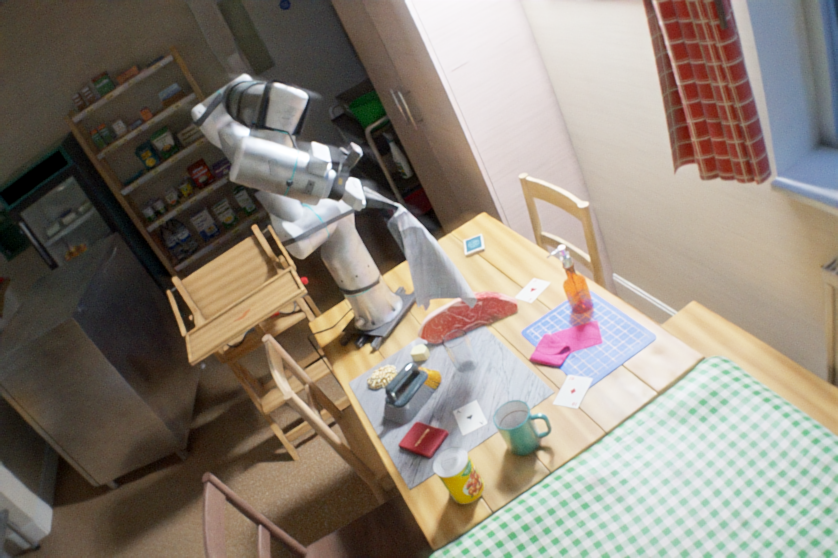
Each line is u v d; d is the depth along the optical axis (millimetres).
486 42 2063
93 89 4042
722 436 1159
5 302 4192
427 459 1457
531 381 1511
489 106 2161
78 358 2710
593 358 1480
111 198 4199
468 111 2140
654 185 1994
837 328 1387
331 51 4506
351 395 1763
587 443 1301
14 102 3853
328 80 4573
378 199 1349
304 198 1292
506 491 1295
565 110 2241
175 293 4516
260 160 1230
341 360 1913
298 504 2568
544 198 2029
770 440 1097
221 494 1560
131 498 3062
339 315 2117
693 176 1768
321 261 4214
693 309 1855
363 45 2634
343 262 1804
